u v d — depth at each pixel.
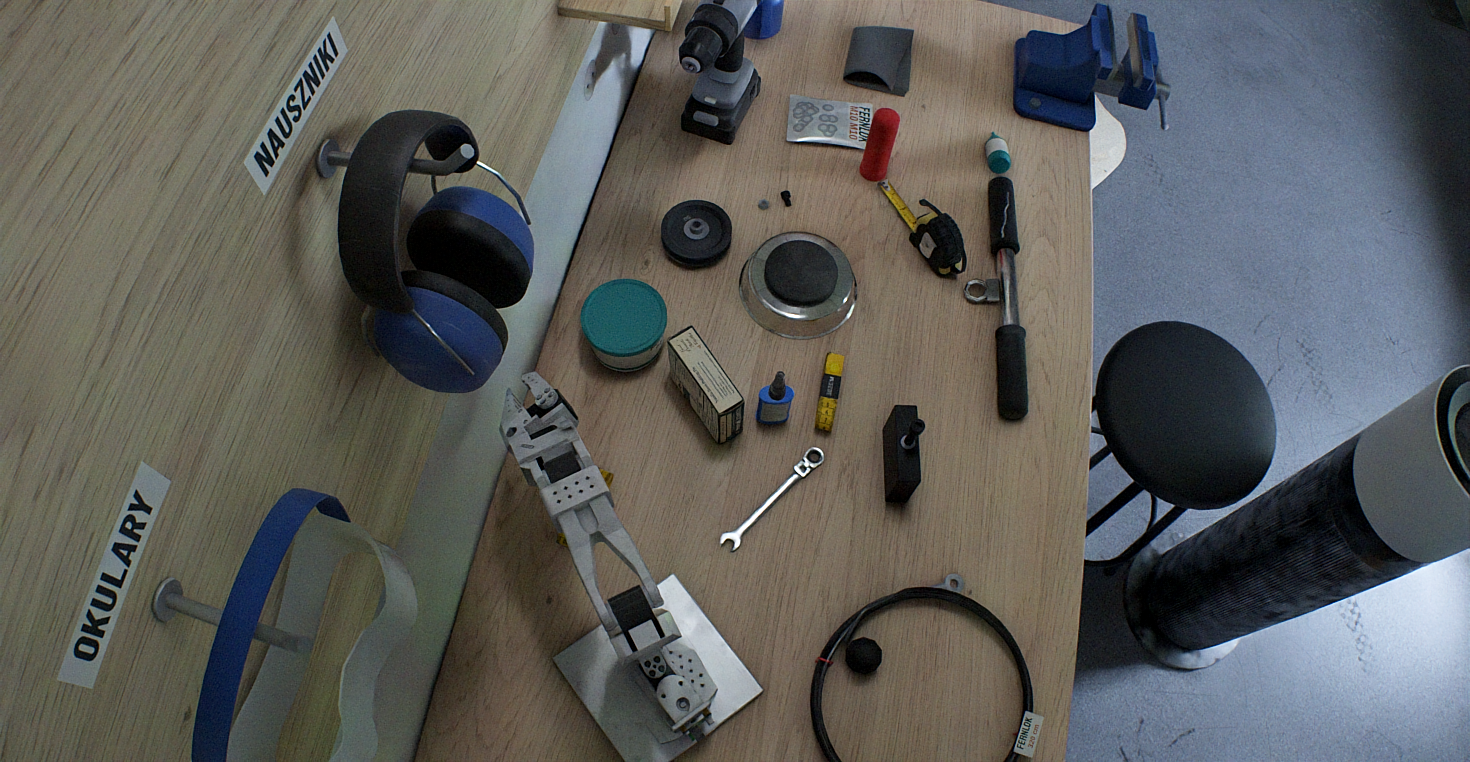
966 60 1.306
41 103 0.252
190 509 0.389
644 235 1.151
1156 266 2.225
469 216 0.527
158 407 0.353
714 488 1.004
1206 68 2.573
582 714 0.893
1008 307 1.078
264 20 0.366
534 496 0.997
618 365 1.048
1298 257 2.255
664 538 0.978
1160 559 1.803
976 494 1.004
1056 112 1.246
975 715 0.895
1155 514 1.665
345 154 0.447
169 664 0.385
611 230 1.154
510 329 0.954
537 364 1.069
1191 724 1.715
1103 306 2.166
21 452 0.274
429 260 0.557
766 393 0.986
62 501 0.299
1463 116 2.567
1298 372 2.093
